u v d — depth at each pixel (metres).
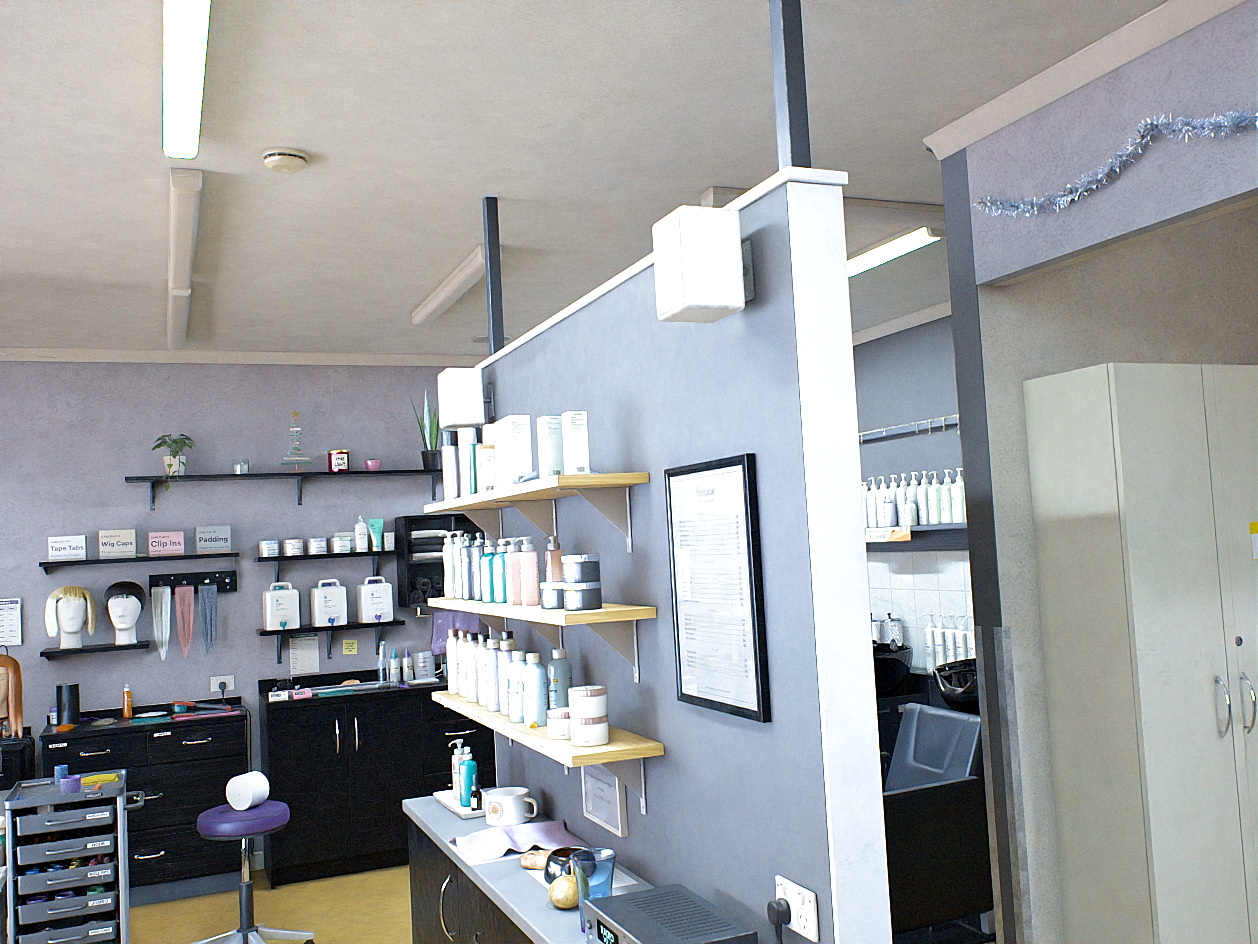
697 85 2.720
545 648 2.959
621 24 2.378
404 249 4.045
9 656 5.050
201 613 5.612
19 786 4.042
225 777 5.327
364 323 5.296
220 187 3.272
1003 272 2.975
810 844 1.761
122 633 5.354
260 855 5.710
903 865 4.102
